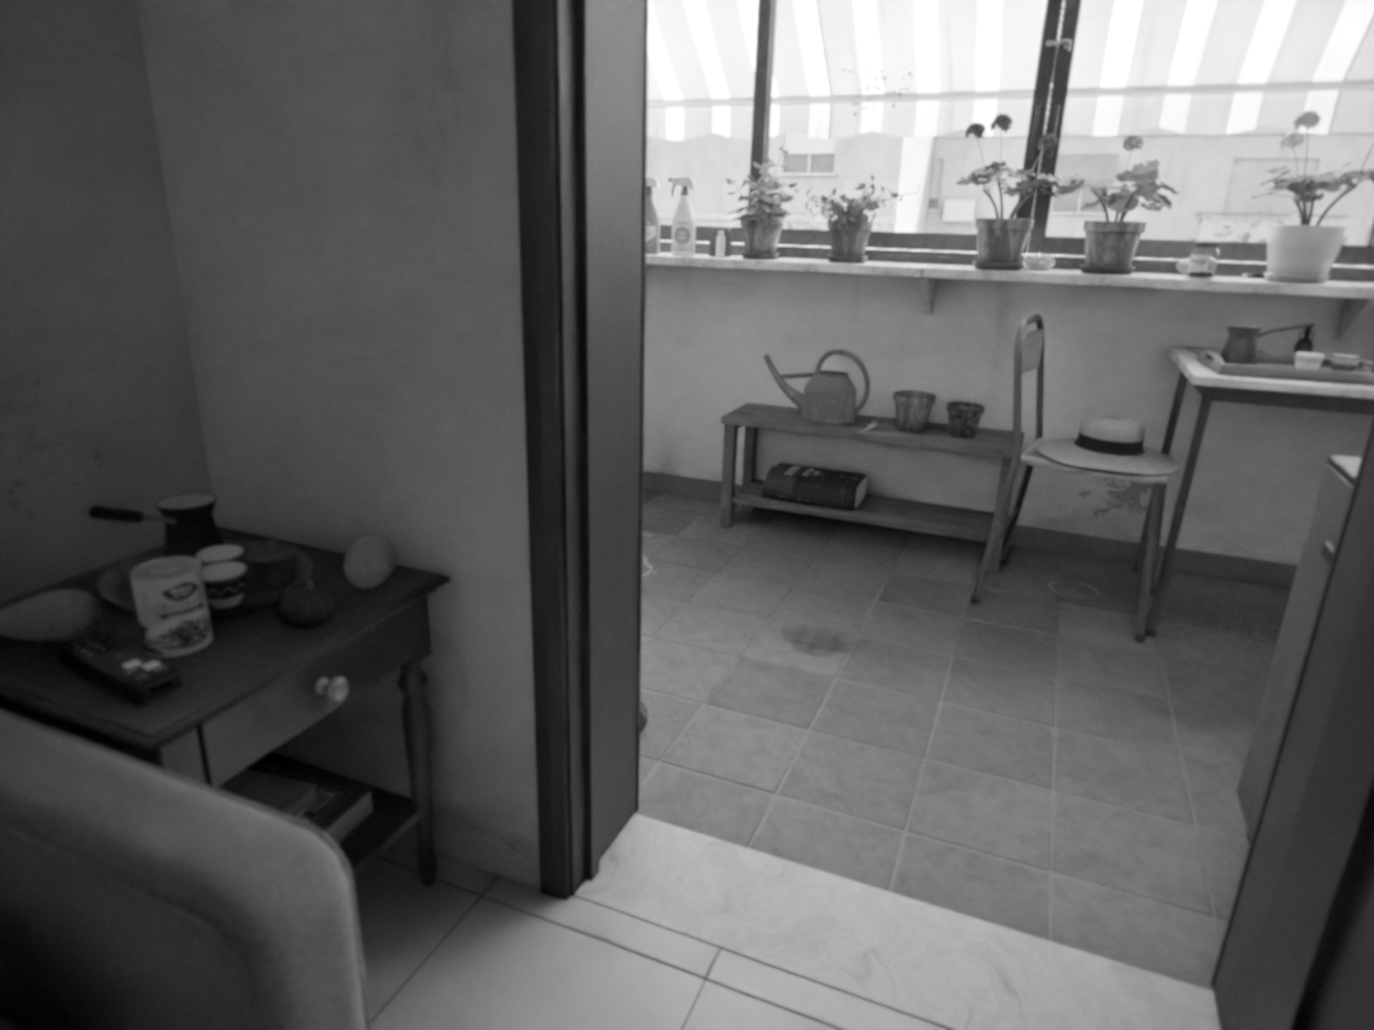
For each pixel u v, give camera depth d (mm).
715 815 1658
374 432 1331
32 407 1227
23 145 1168
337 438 1365
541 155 1077
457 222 1167
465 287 1191
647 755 1838
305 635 1118
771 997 1272
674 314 3366
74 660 1010
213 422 1466
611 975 1302
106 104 1259
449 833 1511
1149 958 1358
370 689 1501
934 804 1706
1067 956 1354
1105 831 1642
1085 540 2992
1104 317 2784
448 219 1171
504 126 1099
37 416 1235
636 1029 1216
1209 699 2115
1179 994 1292
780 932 1386
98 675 986
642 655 2256
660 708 2016
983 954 1354
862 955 1346
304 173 1244
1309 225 2311
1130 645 2381
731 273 3229
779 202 3025
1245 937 1194
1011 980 1309
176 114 1307
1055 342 2861
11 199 1164
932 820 1660
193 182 1332
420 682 1339
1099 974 1323
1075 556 3015
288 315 1332
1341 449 2633
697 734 1918
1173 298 2694
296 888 674
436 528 1336
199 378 1450
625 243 1274
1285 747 1156
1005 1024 1236
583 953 1339
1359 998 821
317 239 1268
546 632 1291
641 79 1245
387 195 1199
